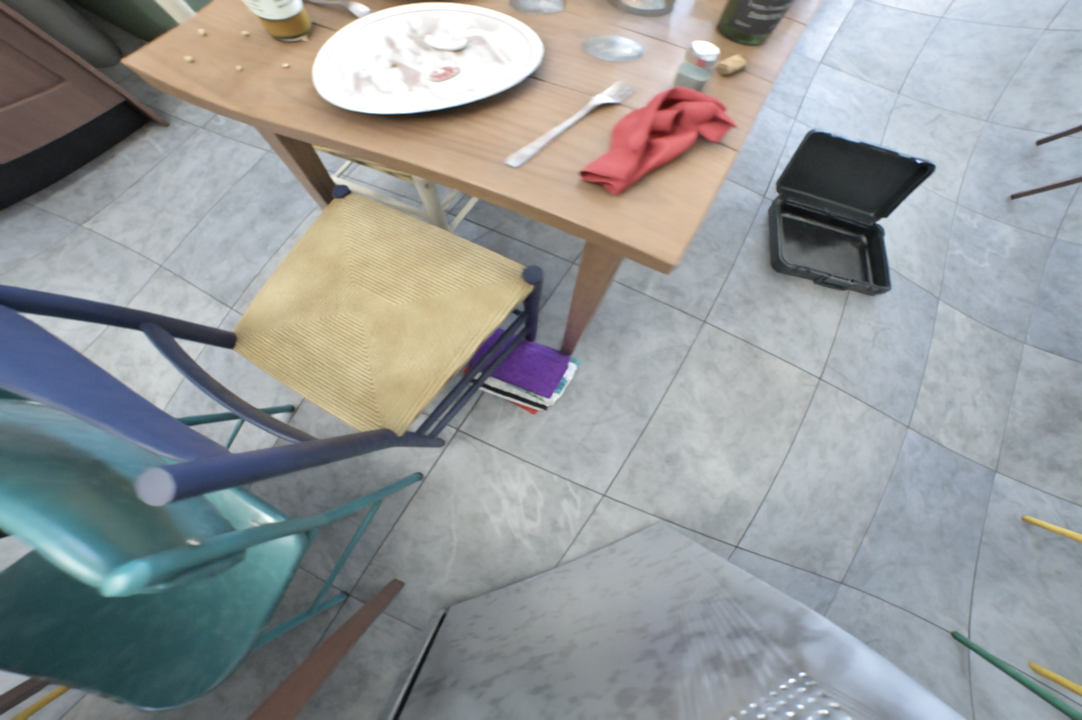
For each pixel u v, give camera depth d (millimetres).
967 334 1225
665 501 1044
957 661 954
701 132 400
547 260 1197
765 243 1254
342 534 980
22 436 297
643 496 1045
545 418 1086
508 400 1080
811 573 1000
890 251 1289
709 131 397
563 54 451
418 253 690
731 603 480
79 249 1145
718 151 417
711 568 616
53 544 232
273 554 545
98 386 282
